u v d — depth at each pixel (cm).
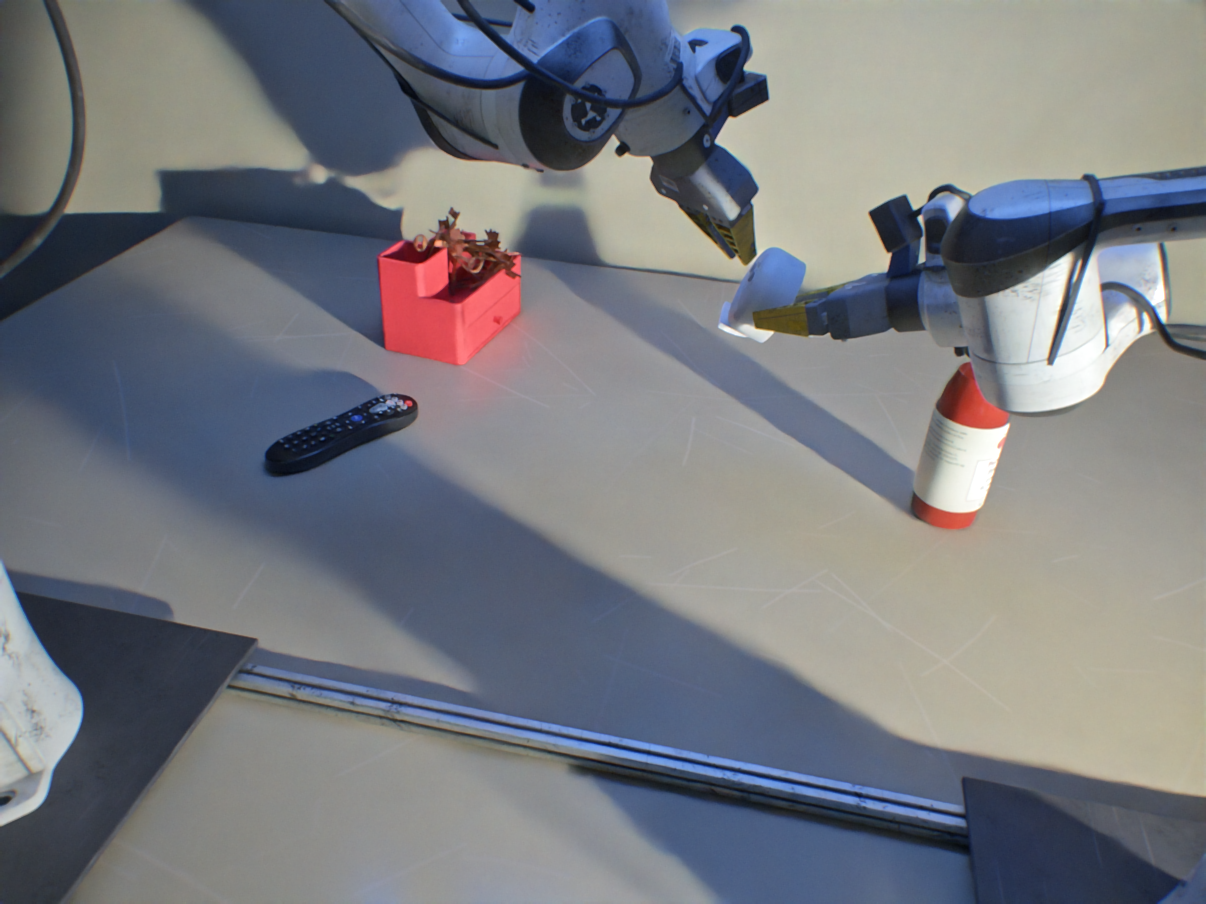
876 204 148.8
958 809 70.0
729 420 119.7
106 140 171.4
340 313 140.4
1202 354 69.0
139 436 110.3
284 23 153.4
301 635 84.6
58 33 50.3
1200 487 111.8
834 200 149.8
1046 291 65.8
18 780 66.4
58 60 165.1
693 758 72.8
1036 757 77.0
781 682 82.6
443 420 116.4
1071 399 70.5
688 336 139.4
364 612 87.5
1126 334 71.3
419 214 166.1
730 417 120.3
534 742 73.6
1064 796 70.7
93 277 147.1
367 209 167.7
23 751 65.7
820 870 67.6
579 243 162.7
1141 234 63.5
